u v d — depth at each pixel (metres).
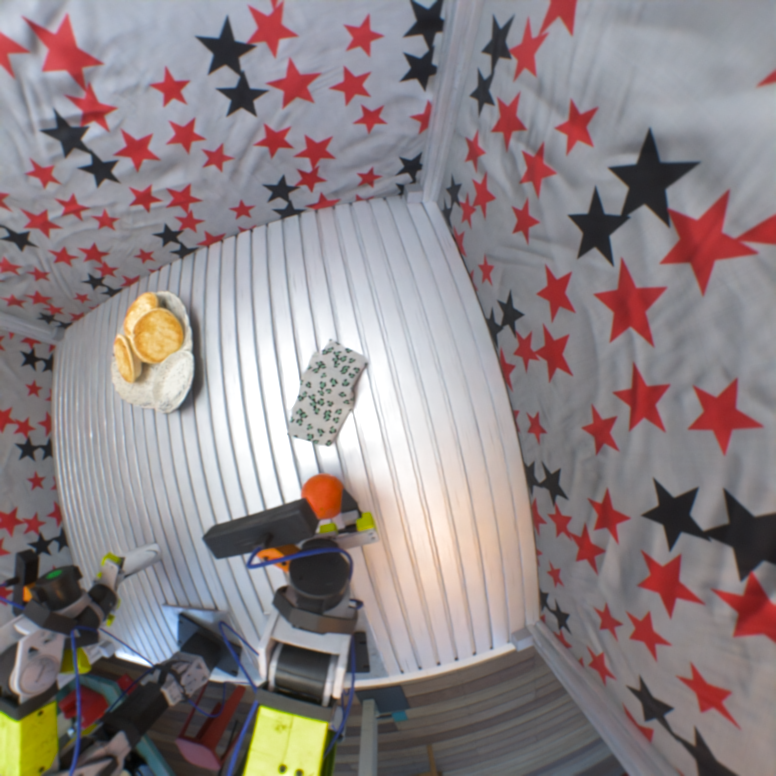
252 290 0.513
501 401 0.473
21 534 0.279
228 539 0.200
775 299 0.053
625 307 0.182
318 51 0.184
